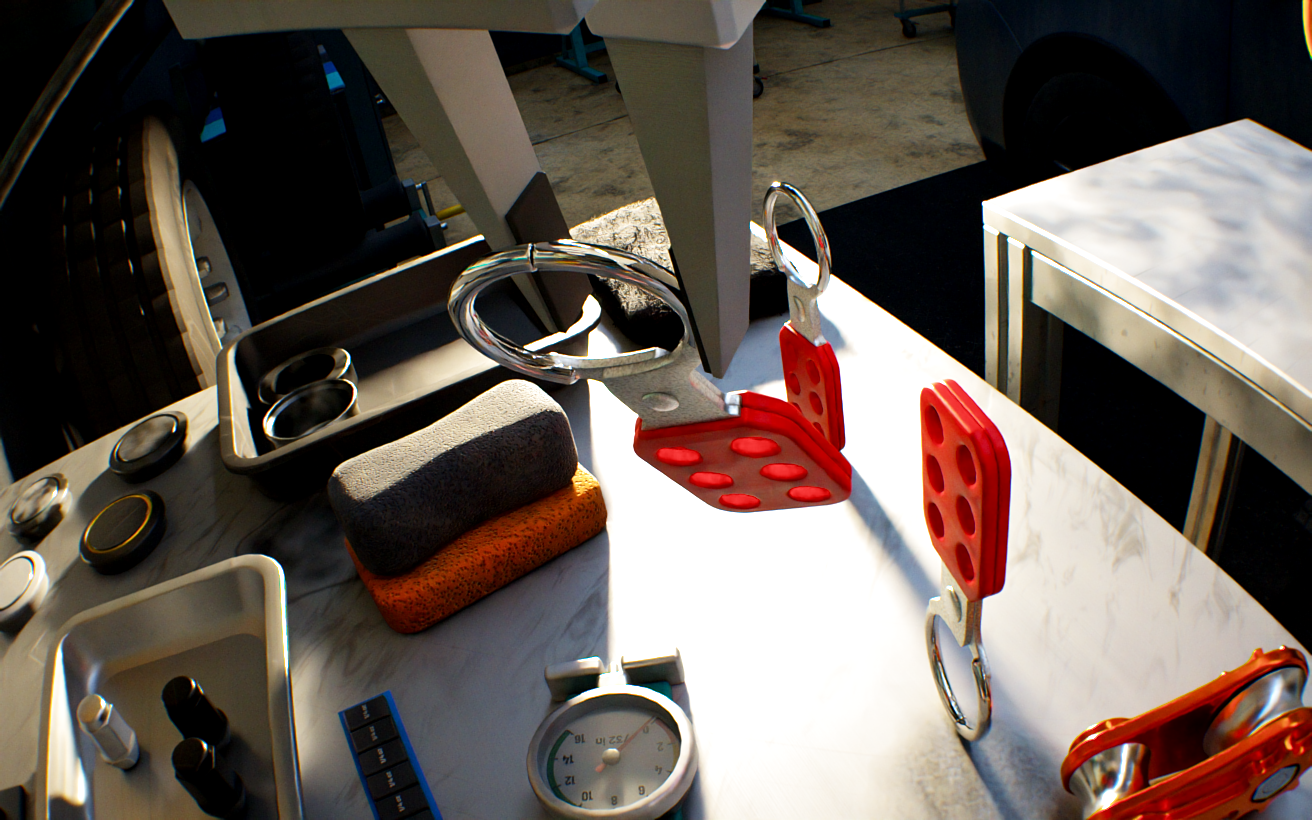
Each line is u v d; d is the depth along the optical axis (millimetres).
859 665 320
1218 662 278
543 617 369
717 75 112
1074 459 383
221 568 383
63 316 659
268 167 1679
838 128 3322
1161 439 1659
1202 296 436
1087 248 495
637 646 348
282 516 456
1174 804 213
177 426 531
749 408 201
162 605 377
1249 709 218
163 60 2092
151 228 683
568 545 394
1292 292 423
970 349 2026
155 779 317
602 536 402
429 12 82
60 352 858
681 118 116
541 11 77
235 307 1038
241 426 488
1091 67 1744
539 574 390
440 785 309
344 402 497
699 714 317
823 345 389
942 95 3490
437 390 456
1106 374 1859
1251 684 219
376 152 3449
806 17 4795
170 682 317
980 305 2166
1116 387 1817
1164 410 1725
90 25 471
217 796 289
